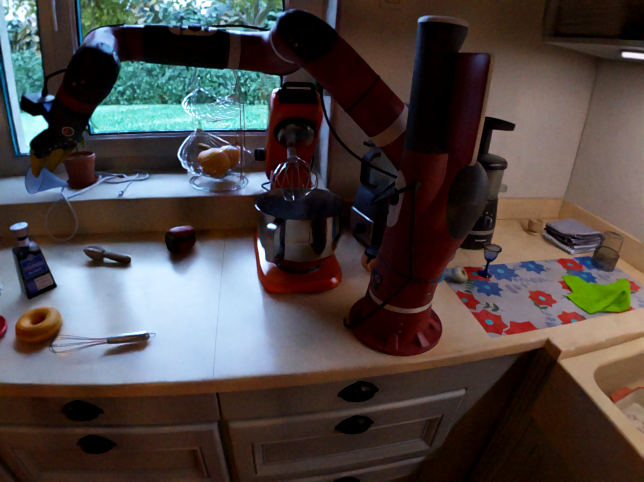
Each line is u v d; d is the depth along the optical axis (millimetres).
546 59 1152
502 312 854
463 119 524
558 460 731
